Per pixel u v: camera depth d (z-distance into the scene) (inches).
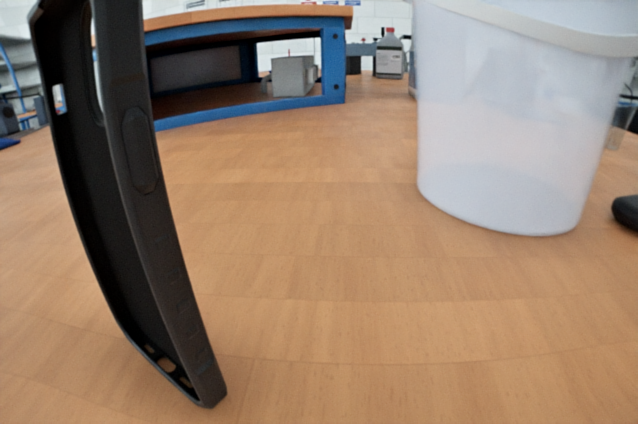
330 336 6.17
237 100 35.17
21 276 7.63
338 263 8.23
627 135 24.53
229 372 5.44
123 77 2.34
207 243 9.21
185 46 48.32
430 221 9.93
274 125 22.26
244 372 5.45
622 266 7.24
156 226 3.09
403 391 5.02
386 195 11.65
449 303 6.79
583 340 5.34
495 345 5.65
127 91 2.44
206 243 9.21
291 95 34.58
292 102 27.61
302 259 8.43
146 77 2.57
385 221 10.01
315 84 46.24
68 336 5.83
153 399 4.81
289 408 4.83
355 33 136.40
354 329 6.31
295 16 24.30
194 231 9.83
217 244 9.15
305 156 15.81
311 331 6.30
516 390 4.71
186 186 13.11
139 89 2.54
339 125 21.52
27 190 14.83
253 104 26.24
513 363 5.22
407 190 11.99
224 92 44.14
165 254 3.26
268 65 146.30
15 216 11.66
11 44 137.29
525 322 6.06
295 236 9.42
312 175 13.55
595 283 6.79
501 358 5.37
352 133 19.53
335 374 5.40
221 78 53.94
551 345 5.41
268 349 5.92
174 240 3.32
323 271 7.97
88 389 4.74
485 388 4.86
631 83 117.74
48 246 9.20
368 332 6.22
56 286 7.34
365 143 17.55
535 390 4.62
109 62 2.17
